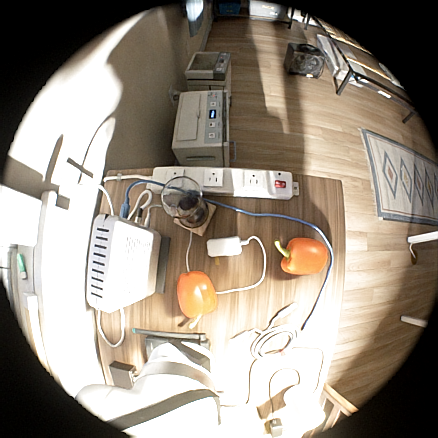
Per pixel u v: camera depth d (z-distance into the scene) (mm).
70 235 354
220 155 795
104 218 243
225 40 1481
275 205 429
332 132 1264
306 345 379
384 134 1264
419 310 1011
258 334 389
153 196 441
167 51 698
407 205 1157
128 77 470
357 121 1282
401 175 1197
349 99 1323
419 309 1013
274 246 416
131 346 390
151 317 401
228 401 361
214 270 413
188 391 115
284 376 368
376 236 1139
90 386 96
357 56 1469
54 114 238
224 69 843
